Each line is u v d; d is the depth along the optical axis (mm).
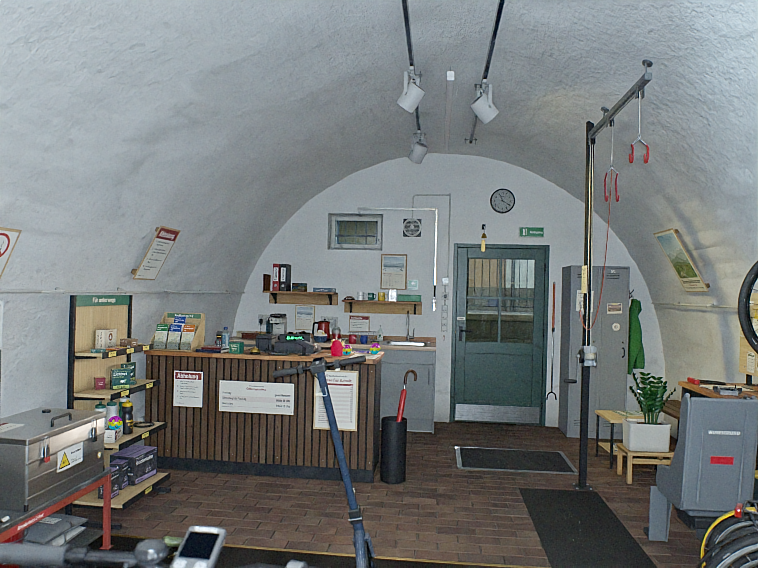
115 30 2462
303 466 4422
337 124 4885
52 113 2617
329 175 6293
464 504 3958
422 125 5472
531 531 3526
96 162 3117
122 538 3249
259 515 3667
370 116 4931
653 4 2693
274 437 4446
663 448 4467
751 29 2509
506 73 4025
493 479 4514
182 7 2562
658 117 3703
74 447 2830
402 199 6618
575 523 3638
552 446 5549
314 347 4492
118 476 3558
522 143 5584
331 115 4639
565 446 5557
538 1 3022
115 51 2578
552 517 3734
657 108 3617
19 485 2493
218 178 4451
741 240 4037
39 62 2322
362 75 4039
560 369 6330
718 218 4126
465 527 3569
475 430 6146
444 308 6499
